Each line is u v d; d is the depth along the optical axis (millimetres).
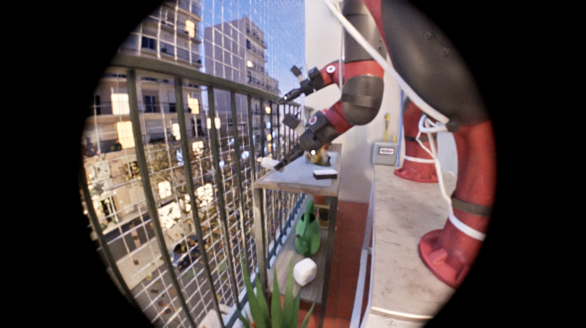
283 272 849
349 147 1933
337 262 1186
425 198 559
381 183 706
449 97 126
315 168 804
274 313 531
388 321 218
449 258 266
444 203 517
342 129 505
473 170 242
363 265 980
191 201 444
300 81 815
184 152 410
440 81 123
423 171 720
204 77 418
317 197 1456
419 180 707
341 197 2102
